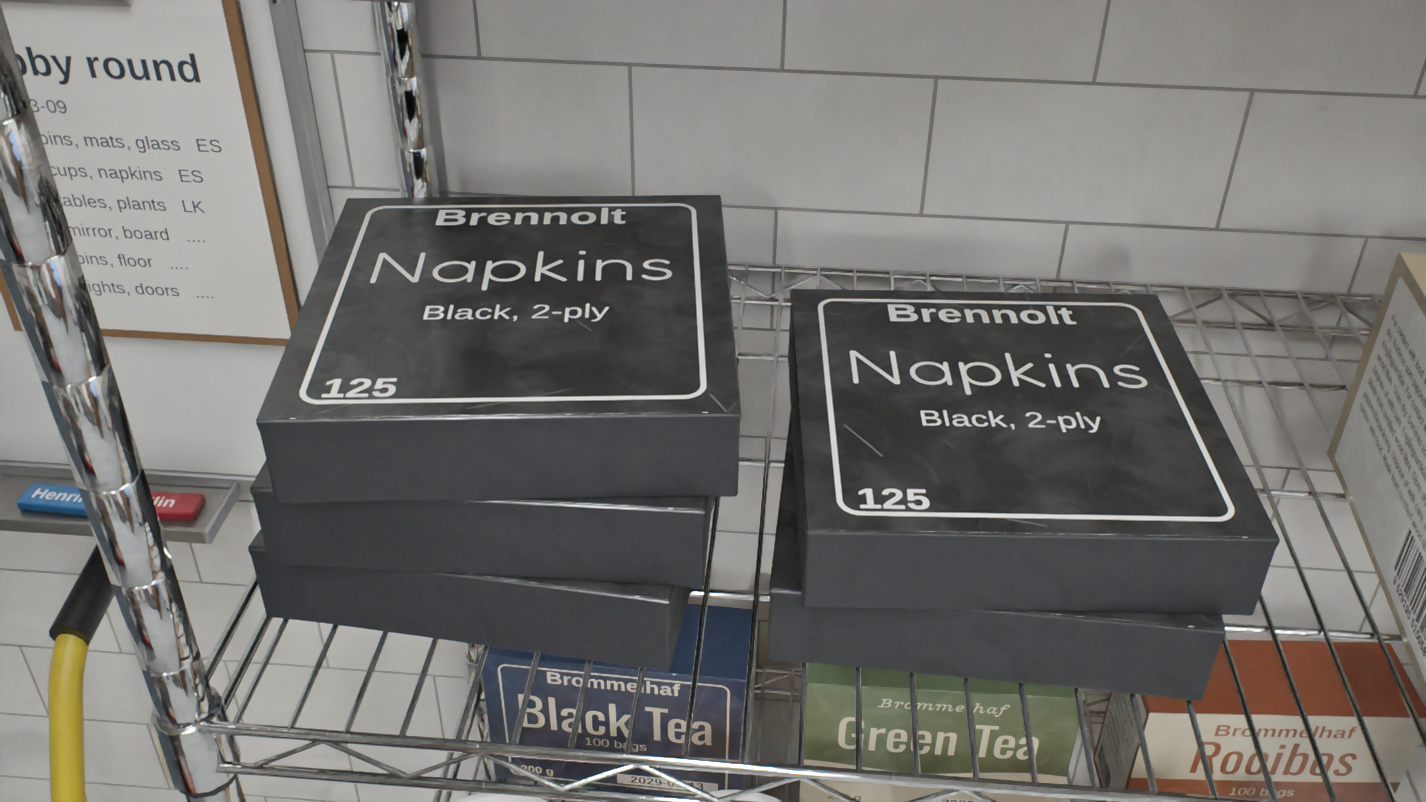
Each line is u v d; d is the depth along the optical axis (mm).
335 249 653
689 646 979
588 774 1034
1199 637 574
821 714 968
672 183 912
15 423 1071
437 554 588
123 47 862
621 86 874
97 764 1347
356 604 618
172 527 1047
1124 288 902
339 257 647
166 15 847
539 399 551
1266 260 907
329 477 556
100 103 887
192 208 928
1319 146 857
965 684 605
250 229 934
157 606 539
